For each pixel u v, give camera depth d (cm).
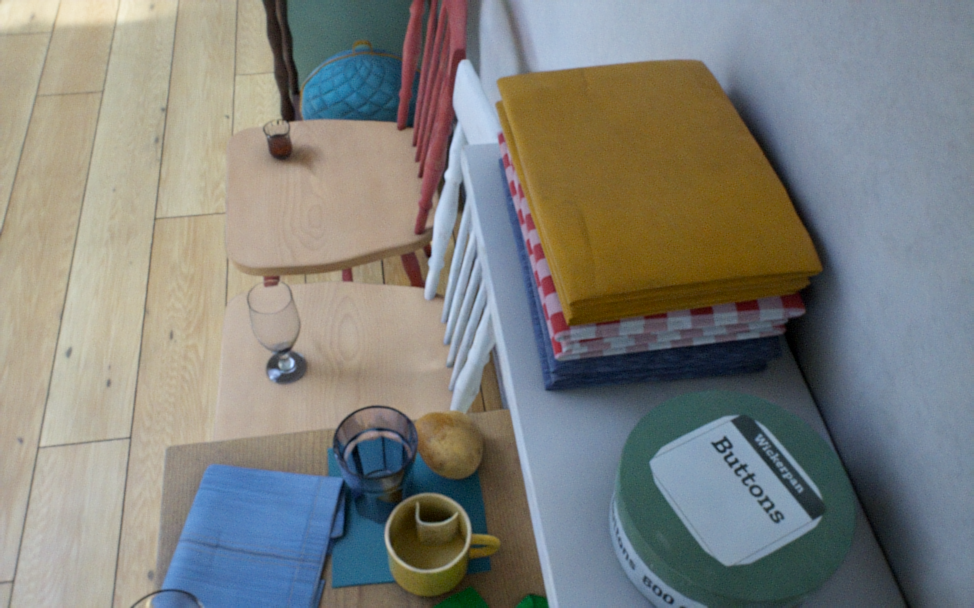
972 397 43.9
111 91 266.4
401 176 180.5
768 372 60.8
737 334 58.2
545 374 59.5
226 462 104.1
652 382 60.1
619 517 49.5
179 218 234.2
